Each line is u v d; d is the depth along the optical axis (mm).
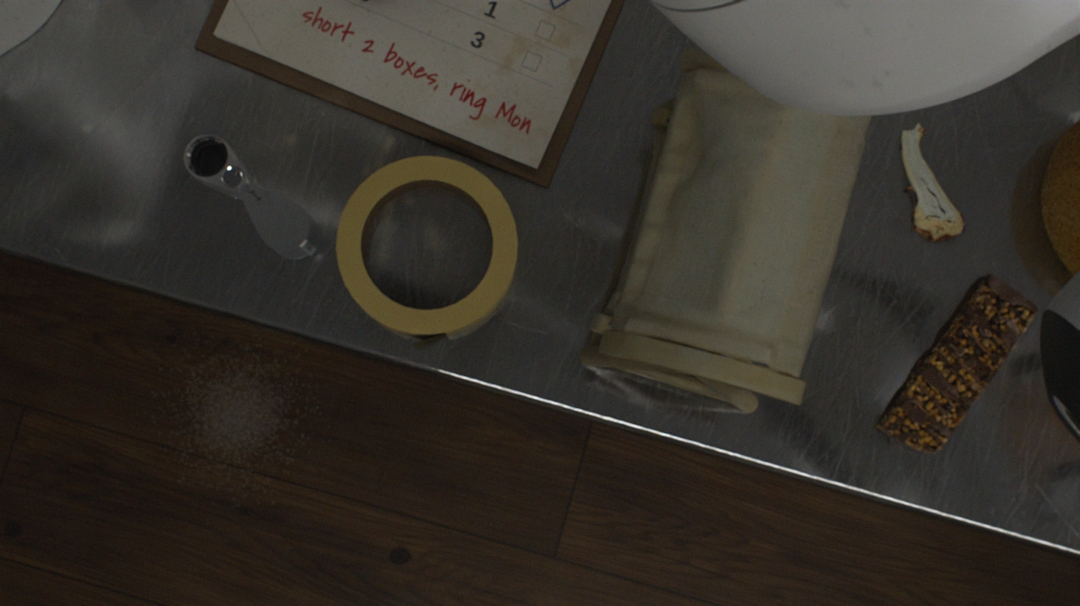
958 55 370
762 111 697
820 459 833
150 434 1726
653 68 859
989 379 828
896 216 850
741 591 1710
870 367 840
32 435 1724
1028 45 378
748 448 834
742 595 1710
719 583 1711
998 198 852
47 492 1717
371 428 1729
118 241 844
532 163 844
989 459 834
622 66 859
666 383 817
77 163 850
